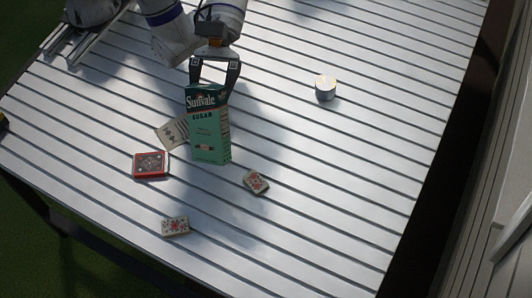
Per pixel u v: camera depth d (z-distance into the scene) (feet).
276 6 5.499
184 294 5.514
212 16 3.867
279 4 5.492
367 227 4.048
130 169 4.494
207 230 4.132
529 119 3.048
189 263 3.989
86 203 4.337
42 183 4.478
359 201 4.176
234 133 4.621
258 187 4.263
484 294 2.689
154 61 5.210
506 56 7.129
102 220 4.239
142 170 4.409
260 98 4.812
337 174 4.325
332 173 4.333
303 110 4.704
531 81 3.209
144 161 4.457
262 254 3.991
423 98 4.723
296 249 3.994
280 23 5.331
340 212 4.136
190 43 4.186
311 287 3.859
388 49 5.040
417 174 4.268
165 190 4.356
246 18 5.408
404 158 4.406
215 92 3.574
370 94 4.801
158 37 4.088
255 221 4.147
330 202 4.190
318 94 4.695
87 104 4.936
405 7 5.356
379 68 4.914
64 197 4.384
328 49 5.119
